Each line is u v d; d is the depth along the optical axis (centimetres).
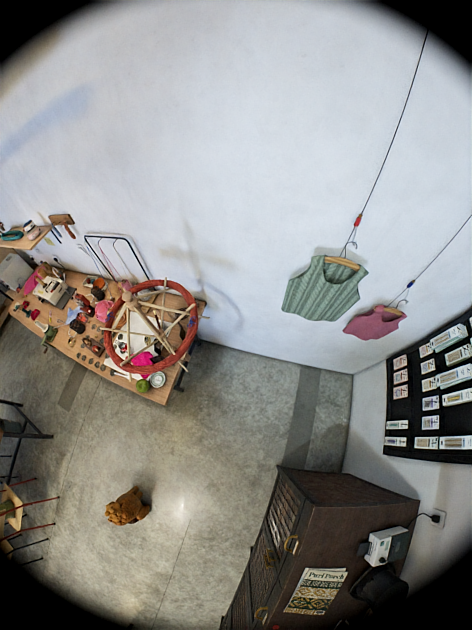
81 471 122.5
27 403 151.8
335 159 40.2
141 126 42.1
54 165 55.3
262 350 182.6
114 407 163.8
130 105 35.6
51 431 139.8
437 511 32.7
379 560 27.3
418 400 80.4
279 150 43.2
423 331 86.8
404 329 91.8
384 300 79.2
